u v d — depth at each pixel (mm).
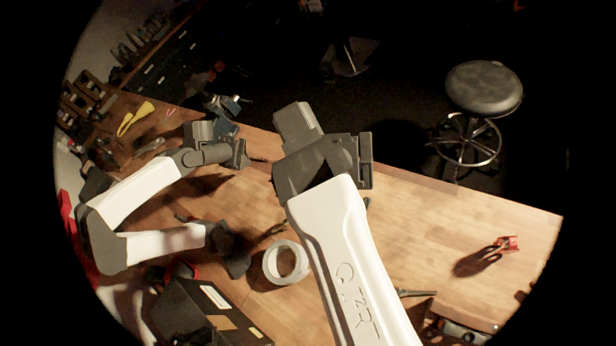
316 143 222
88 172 1168
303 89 2266
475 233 473
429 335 367
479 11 1214
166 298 492
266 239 650
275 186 208
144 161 1117
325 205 179
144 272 633
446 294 434
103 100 2074
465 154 1371
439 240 494
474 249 457
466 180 1291
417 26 2172
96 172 928
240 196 767
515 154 1250
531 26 1671
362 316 127
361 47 2194
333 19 1889
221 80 2998
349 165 218
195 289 529
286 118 276
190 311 455
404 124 1645
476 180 1269
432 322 388
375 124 1737
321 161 205
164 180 464
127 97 1764
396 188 594
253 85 2633
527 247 413
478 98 856
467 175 1303
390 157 1550
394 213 563
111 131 1528
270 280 539
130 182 404
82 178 1255
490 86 865
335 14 1845
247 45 3285
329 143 213
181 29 2441
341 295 138
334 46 2170
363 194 618
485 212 486
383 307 127
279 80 2497
